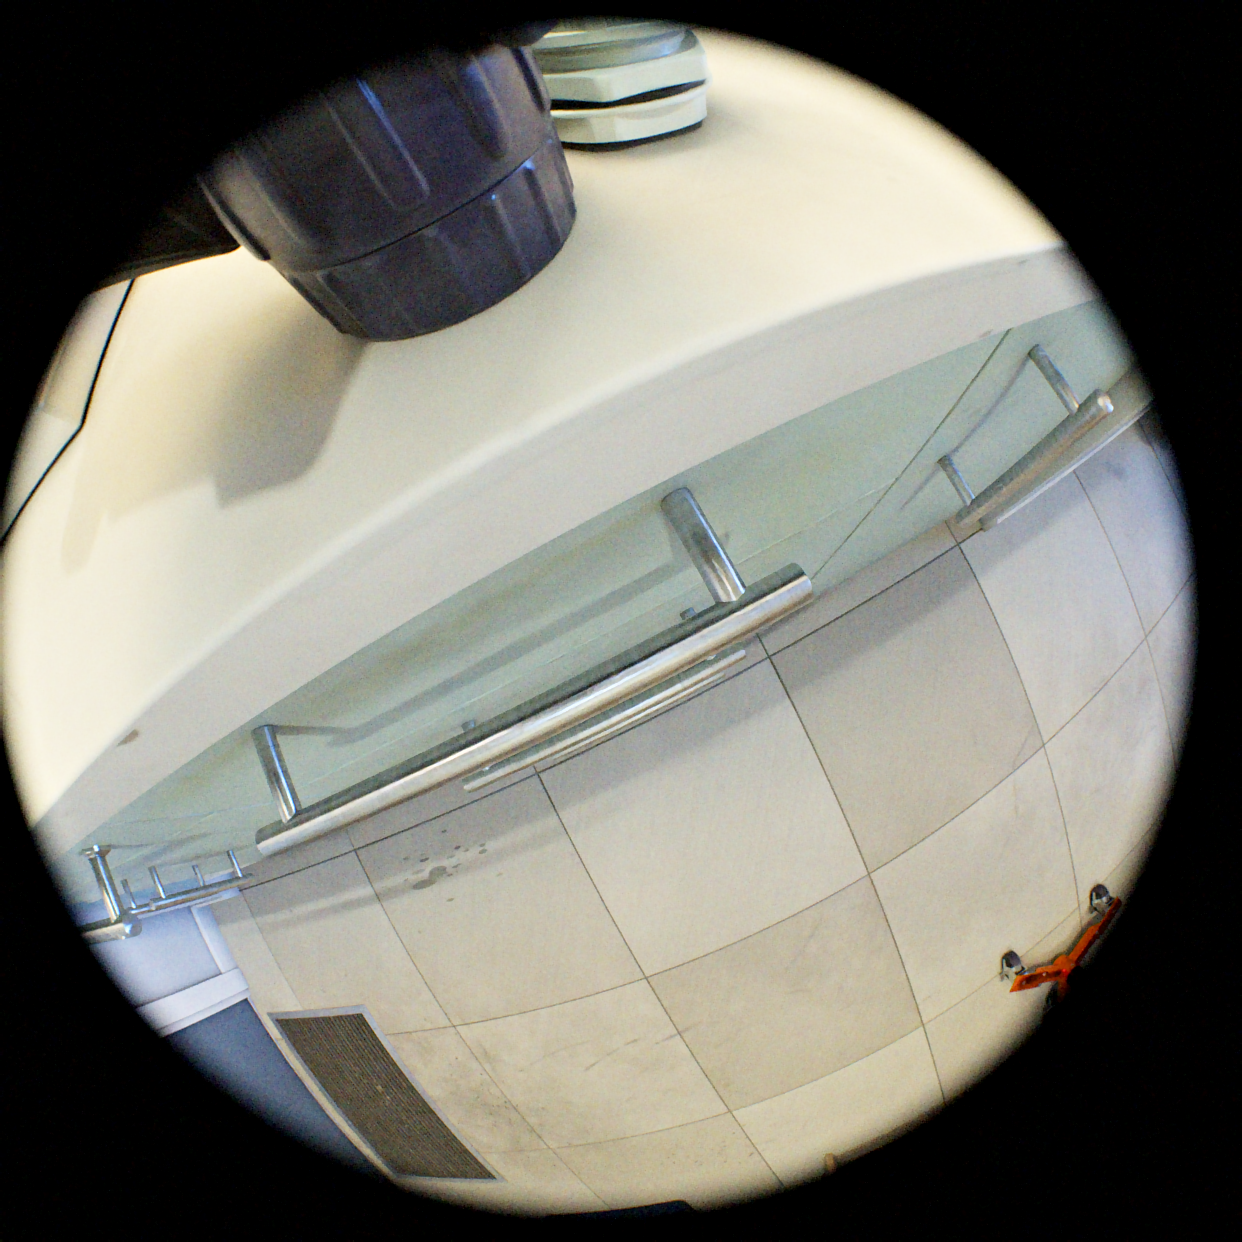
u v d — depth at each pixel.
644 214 0.060
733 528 0.212
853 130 0.058
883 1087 0.702
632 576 0.210
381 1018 0.924
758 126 0.060
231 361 0.070
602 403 0.058
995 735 0.807
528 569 0.153
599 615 0.245
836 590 0.908
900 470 0.255
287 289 0.071
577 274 0.059
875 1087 0.707
